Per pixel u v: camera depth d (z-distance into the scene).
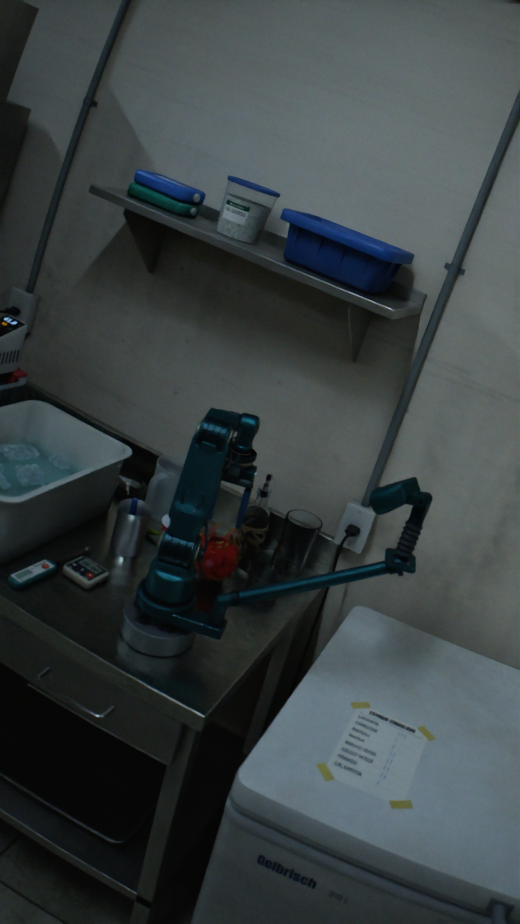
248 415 1.363
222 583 1.416
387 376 1.622
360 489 1.644
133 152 1.659
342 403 1.636
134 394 1.693
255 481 1.671
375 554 1.650
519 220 1.573
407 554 1.209
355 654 1.356
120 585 1.251
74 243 1.690
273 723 1.070
